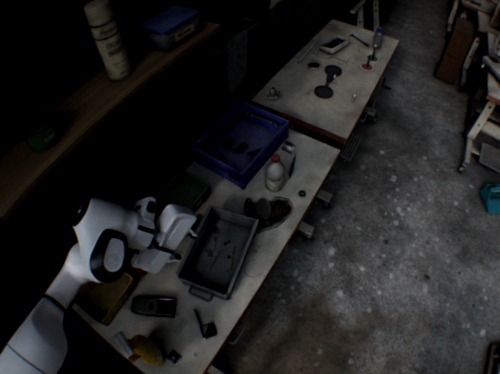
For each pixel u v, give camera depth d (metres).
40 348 0.414
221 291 1.033
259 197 1.257
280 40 1.665
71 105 0.687
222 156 1.365
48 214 0.799
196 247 1.099
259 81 1.670
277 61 1.756
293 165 1.341
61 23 0.595
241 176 1.198
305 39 1.981
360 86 1.675
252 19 1.261
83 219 0.562
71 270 0.606
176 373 0.872
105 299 1.006
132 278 1.000
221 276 1.065
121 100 0.689
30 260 0.785
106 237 0.578
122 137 0.963
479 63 2.681
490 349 1.461
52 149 0.602
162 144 1.173
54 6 0.555
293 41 1.826
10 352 0.385
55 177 0.778
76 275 0.610
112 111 0.679
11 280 0.733
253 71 1.559
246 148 1.401
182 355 0.907
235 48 1.180
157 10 0.840
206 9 1.028
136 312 0.963
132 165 1.066
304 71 1.756
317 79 1.709
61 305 0.558
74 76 0.701
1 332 0.732
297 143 1.423
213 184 1.297
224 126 1.414
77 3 0.604
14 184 0.548
